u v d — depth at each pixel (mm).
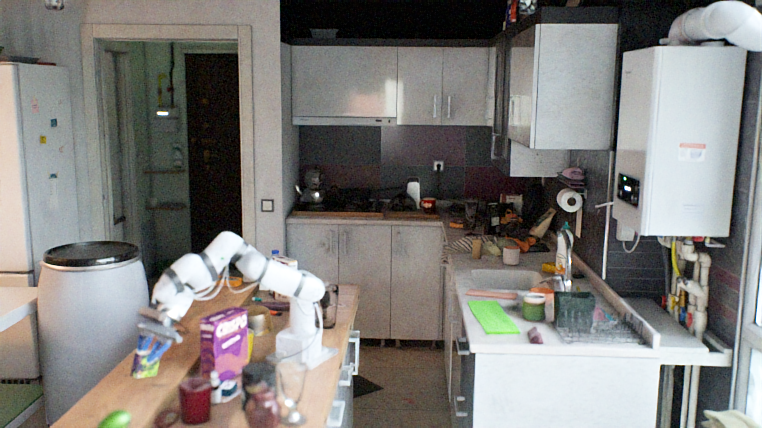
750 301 2337
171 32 4384
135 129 6353
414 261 4682
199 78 6589
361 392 4131
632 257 2996
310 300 2244
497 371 2371
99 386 2145
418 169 5171
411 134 5131
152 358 2091
